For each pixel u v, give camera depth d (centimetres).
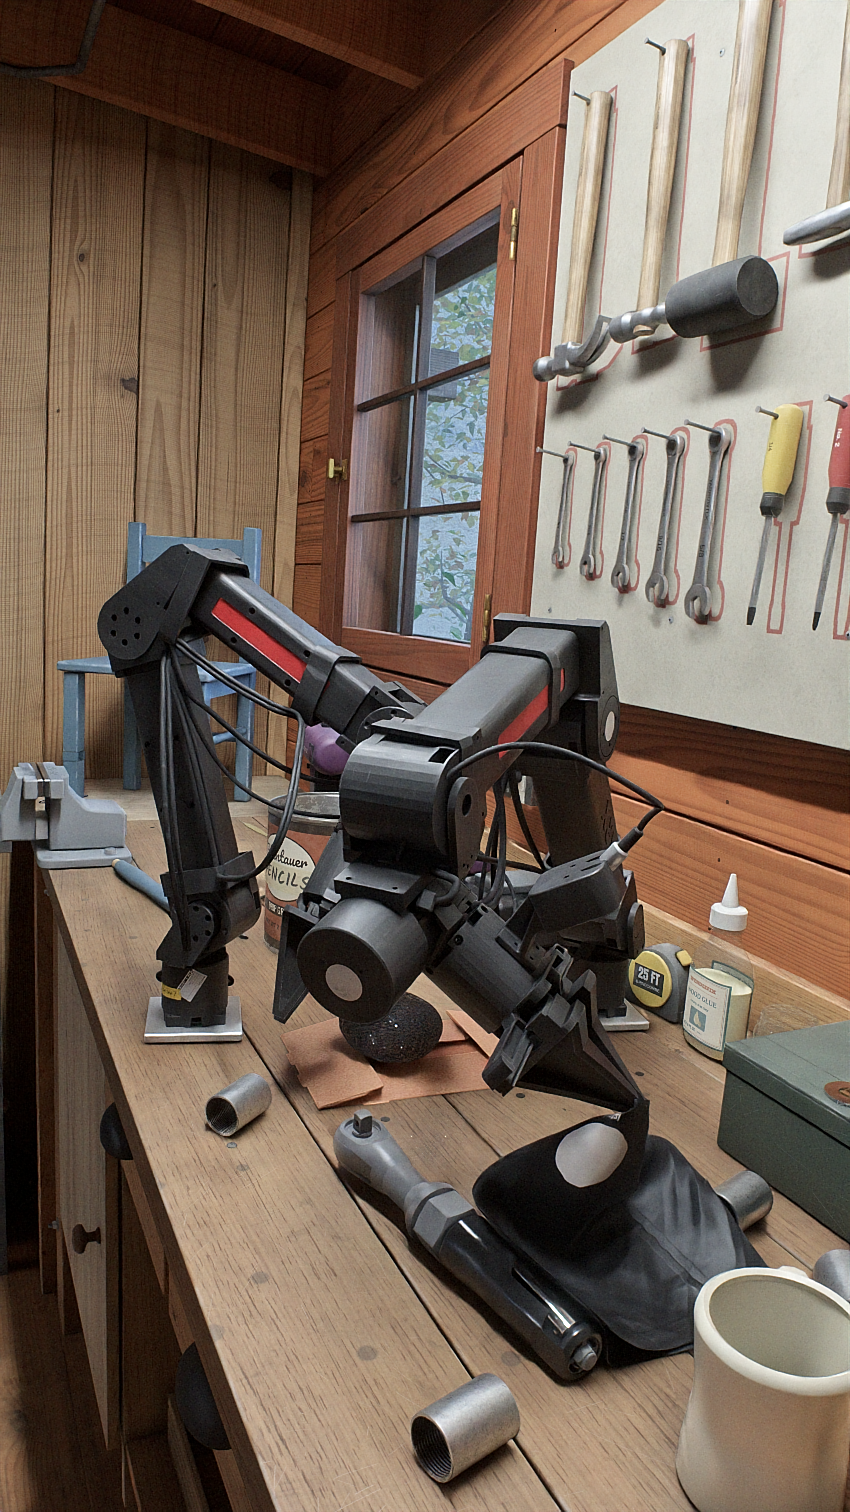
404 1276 61.5
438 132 165.7
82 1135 134.5
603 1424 50.3
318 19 161.5
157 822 171.5
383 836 57.8
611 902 55.9
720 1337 44.3
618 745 123.7
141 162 206.3
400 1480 46.3
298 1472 46.4
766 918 101.5
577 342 119.8
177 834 83.2
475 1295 59.7
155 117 199.2
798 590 92.7
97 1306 125.1
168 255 211.9
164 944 89.7
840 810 92.8
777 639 95.2
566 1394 52.3
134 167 205.9
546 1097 84.8
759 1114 74.0
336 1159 73.4
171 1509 112.5
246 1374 52.3
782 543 94.4
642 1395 52.4
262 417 226.5
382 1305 58.3
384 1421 49.8
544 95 132.5
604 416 119.6
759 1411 42.7
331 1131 77.2
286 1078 85.2
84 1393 160.1
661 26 108.1
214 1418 62.3
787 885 98.9
